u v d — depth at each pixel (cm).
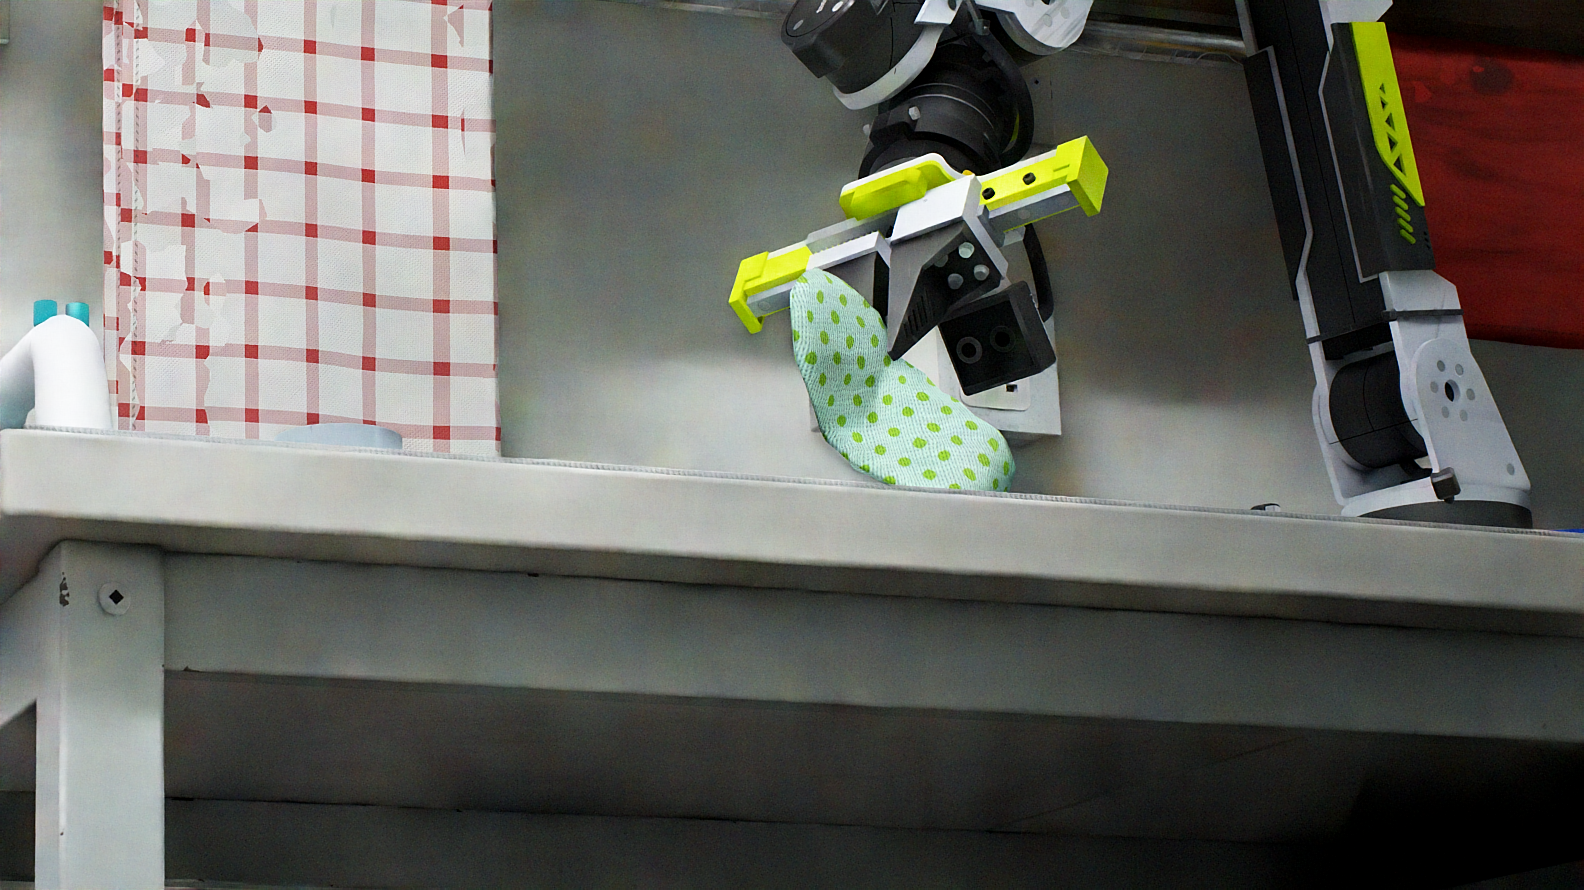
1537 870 185.1
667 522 134.9
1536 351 229.6
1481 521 181.2
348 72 190.2
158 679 130.7
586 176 213.1
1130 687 143.3
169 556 133.1
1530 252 208.9
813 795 190.5
